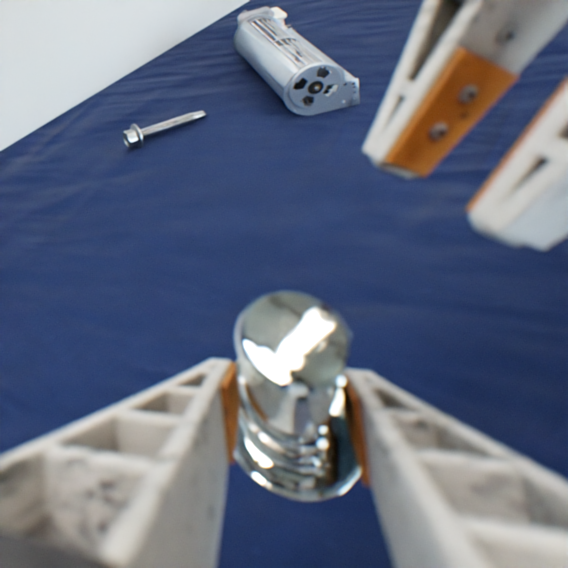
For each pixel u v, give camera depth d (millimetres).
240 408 99
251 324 72
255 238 381
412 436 63
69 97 638
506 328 276
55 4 581
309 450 91
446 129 74
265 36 574
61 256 427
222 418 80
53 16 585
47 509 52
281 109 507
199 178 457
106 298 376
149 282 376
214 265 371
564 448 228
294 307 72
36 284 409
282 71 479
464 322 285
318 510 236
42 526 52
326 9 659
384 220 359
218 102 553
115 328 352
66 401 318
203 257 381
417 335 287
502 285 296
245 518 242
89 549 50
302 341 68
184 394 76
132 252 407
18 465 51
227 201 422
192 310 345
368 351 288
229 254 375
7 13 552
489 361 266
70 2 591
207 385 80
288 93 469
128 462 50
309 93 468
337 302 318
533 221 59
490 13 68
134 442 64
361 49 554
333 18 633
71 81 631
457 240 329
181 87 605
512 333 273
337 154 429
